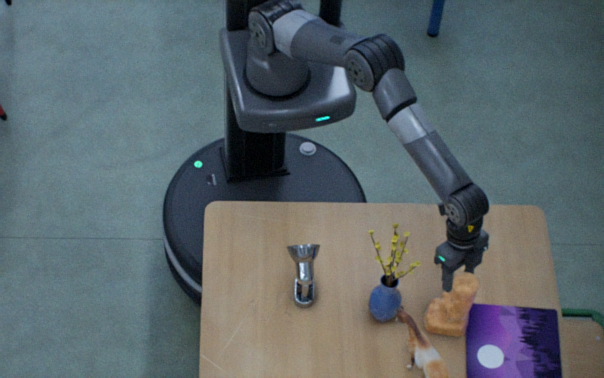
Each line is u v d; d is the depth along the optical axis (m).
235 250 2.607
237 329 2.493
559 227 3.514
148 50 3.913
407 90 2.237
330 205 2.678
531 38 3.959
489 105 3.786
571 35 3.969
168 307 3.349
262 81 2.621
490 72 3.868
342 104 2.661
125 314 3.335
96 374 3.227
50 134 3.707
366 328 2.496
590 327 2.822
